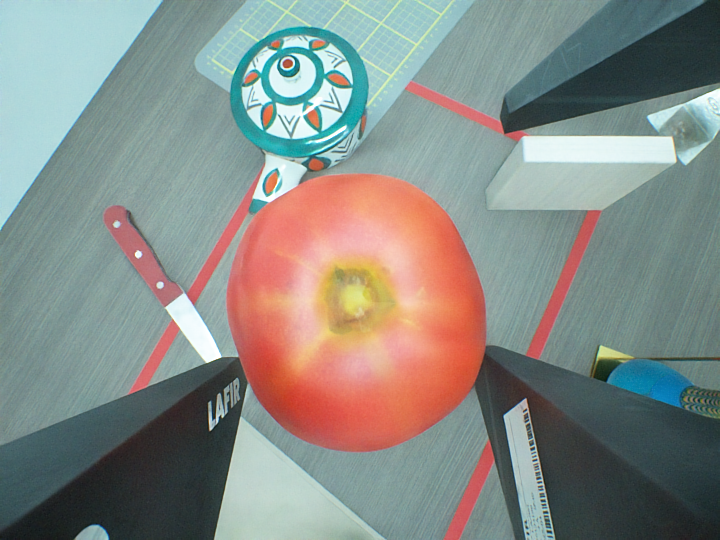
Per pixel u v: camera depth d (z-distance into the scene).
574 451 0.060
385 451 0.413
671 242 0.447
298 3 0.521
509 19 0.510
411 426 0.088
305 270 0.088
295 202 0.096
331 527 0.397
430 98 0.490
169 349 0.441
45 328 0.449
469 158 0.474
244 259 0.096
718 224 0.449
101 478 0.055
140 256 0.452
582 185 0.391
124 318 0.449
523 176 0.374
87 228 0.471
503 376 0.091
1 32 0.382
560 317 0.435
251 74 0.406
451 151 0.476
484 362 0.106
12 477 0.050
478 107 0.486
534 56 0.498
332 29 0.511
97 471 0.054
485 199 0.463
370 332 0.086
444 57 0.501
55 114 0.471
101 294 0.455
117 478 0.058
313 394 0.085
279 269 0.089
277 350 0.087
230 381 0.107
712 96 0.419
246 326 0.091
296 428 0.090
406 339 0.084
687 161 0.464
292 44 0.403
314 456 0.414
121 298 0.453
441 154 0.476
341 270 0.090
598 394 0.070
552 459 0.068
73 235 0.470
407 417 0.086
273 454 0.412
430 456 0.411
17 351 0.445
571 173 0.366
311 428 0.088
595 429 0.056
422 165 0.474
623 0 0.084
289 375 0.086
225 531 0.399
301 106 0.393
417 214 0.093
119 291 0.455
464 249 0.102
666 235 0.449
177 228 0.468
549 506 0.069
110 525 0.056
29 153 0.464
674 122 0.474
